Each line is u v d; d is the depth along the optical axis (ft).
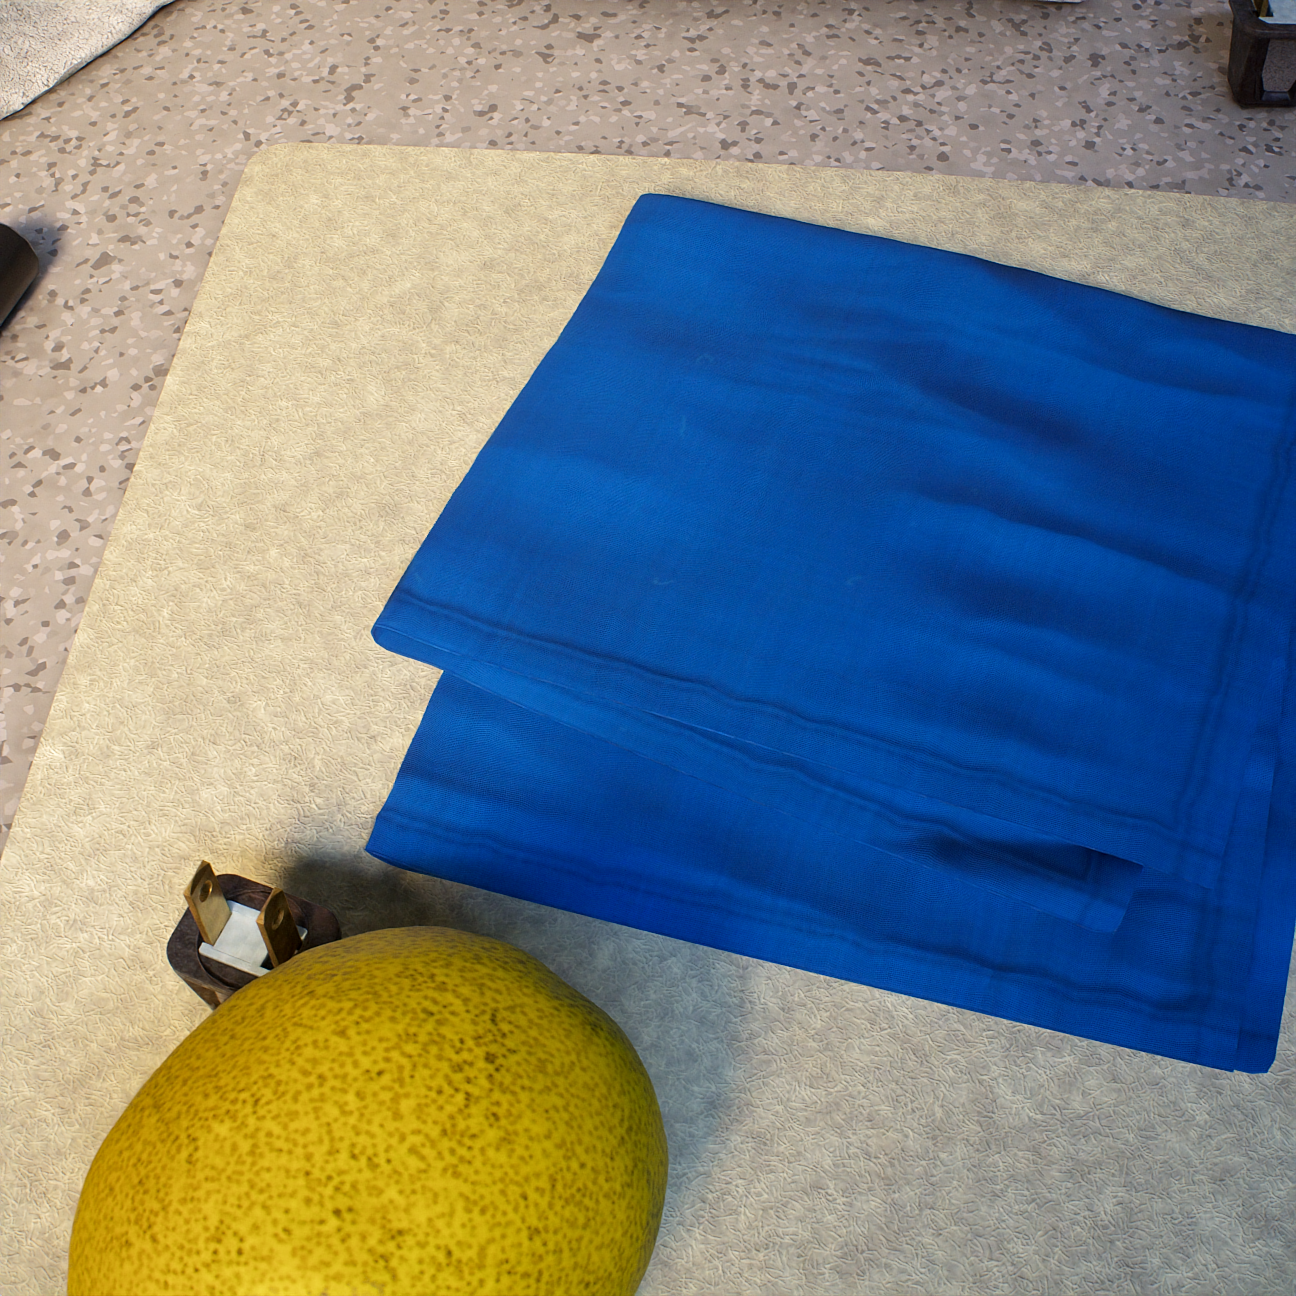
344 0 1.631
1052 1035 1.045
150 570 1.250
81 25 1.584
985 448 1.277
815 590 1.210
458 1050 0.804
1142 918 1.078
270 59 1.584
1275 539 1.228
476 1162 0.774
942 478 1.262
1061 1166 1.001
